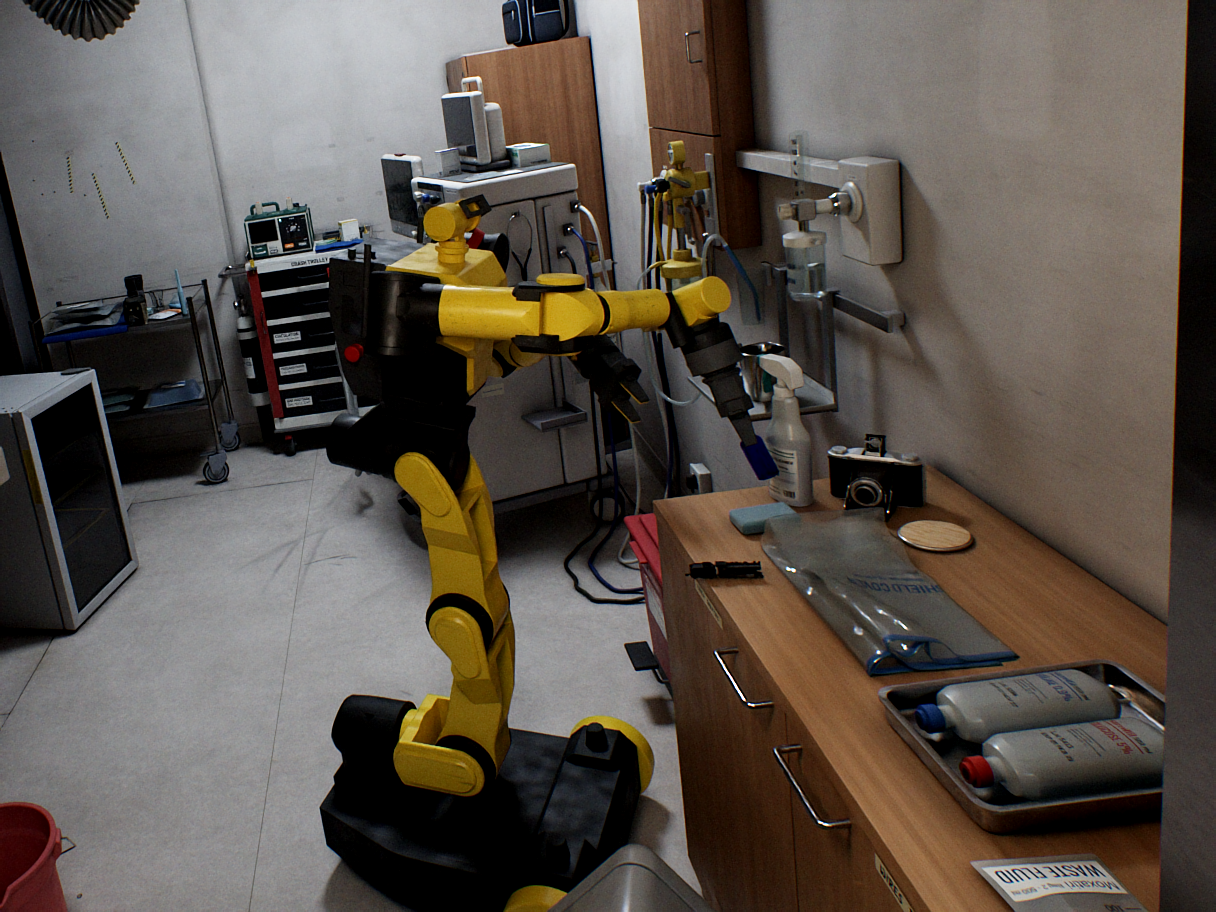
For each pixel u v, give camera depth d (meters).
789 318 2.377
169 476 4.943
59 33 4.773
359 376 1.925
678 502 1.817
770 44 2.243
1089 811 0.985
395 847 2.078
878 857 1.036
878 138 1.822
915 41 1.650
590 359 1.907
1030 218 1.423
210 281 5.031
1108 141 1.247
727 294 1.666
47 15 1.593
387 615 3.313
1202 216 0.497
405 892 2.080
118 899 2.286
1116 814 0.985
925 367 1.779
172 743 2.824
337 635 3.242
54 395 3.527
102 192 4.949
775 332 2.481
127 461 5.267
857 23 1.834
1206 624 0.535
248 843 2.392
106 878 2.356
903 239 1.788
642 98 3.378
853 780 1.096
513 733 2.370
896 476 1.689
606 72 3.833
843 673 1.275
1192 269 0.508
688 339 1.667
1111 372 1.306
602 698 2.708
